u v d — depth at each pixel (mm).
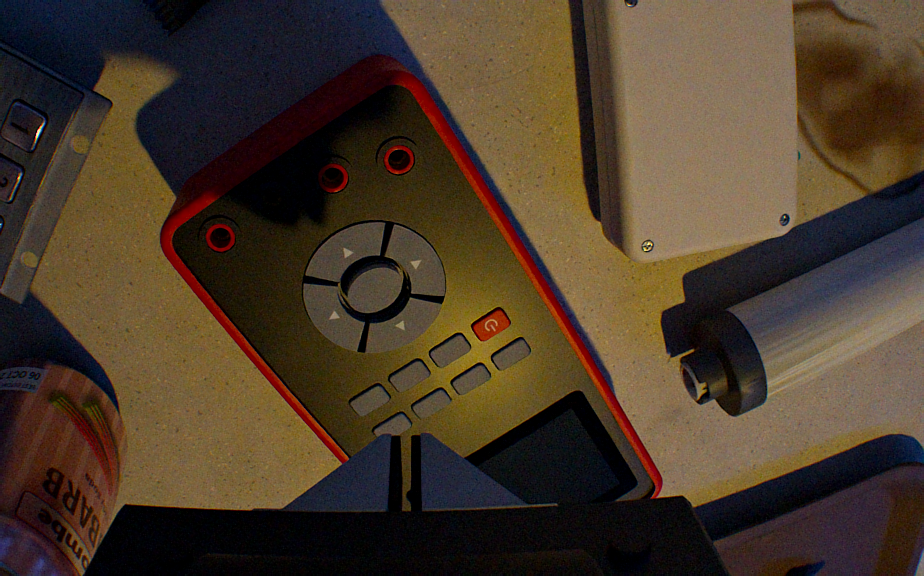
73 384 243
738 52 235
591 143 270
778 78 241
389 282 226
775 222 260
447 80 252
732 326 280
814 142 287
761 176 252
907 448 374
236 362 275
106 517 223
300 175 210
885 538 396
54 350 259
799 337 273
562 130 266
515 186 271
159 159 243
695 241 256
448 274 230
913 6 273
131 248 252
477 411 250
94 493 216
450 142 213
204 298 216
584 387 255
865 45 275
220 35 232
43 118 207
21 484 187
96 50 224
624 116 236
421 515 113
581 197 277
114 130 236
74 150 218
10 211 217
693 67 234
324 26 237
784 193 257
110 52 226
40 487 192
